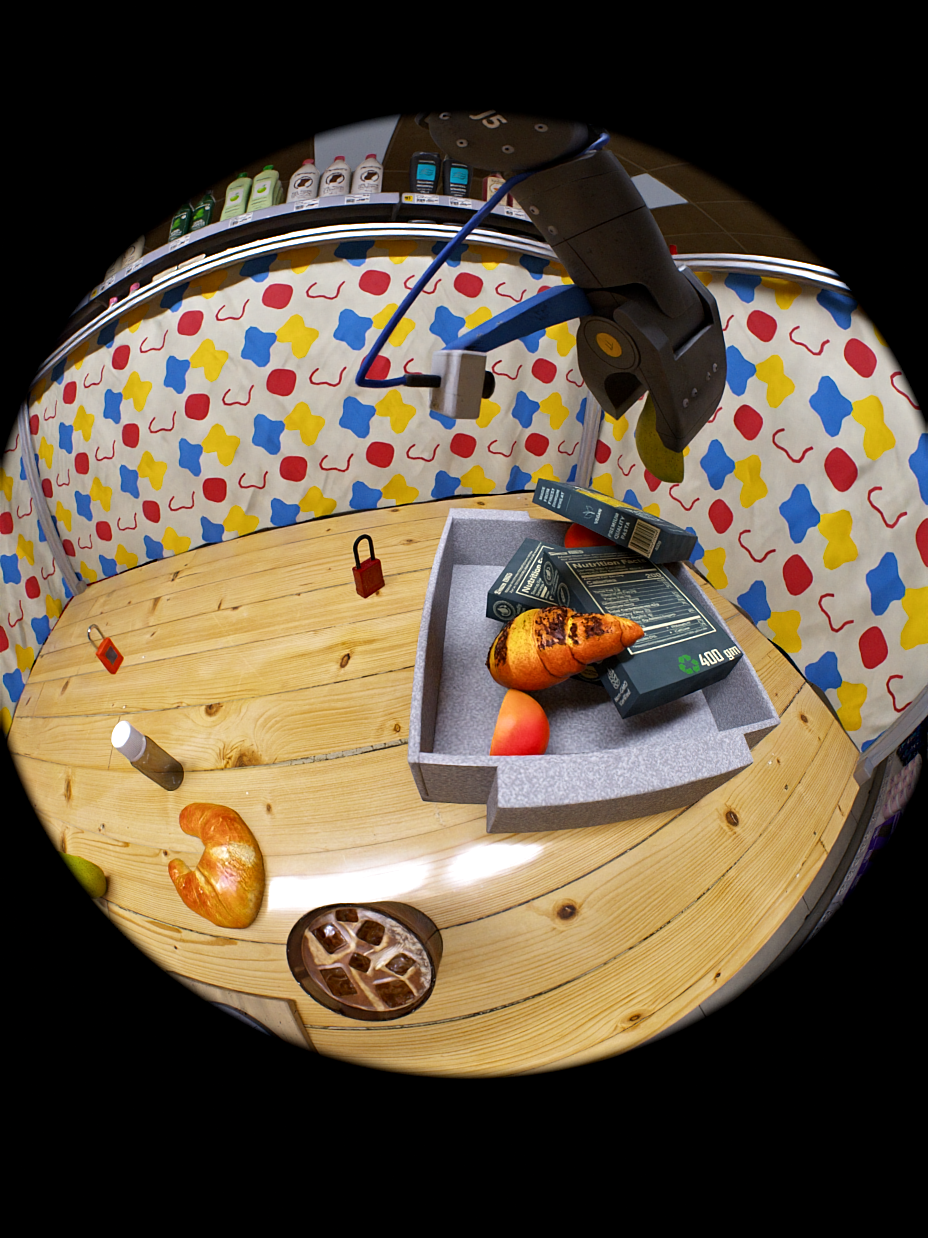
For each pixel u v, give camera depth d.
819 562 0.295
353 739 0.294
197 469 0.492
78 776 0.147
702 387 0.144
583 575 0.309
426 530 0.631
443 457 0.703
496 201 0.068
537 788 0.174
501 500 0.761
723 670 0.229
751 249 0.920
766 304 0.210
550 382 0.649
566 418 0.717
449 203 0.389
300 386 0.498
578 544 0.420
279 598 0.458
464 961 0.133
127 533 0.478
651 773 0.175
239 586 0.479
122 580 0.483
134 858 0.119
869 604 0.211
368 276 0.394
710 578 0.528
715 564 0.511
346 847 0.207
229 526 0.595
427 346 0.528
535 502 0.420
